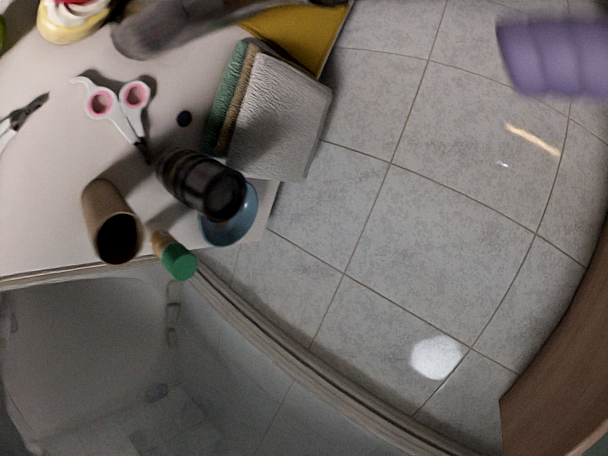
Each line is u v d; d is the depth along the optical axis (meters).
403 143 0.348
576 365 0.154
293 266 0.481
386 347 0.397
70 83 0.103
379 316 0.400
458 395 0.333
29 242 0.126
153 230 0.235
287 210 0.474
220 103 0.233
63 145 0.127
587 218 0.206
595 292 0.172
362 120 0.377
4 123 0.060
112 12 0.083
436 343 0.352
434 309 0.351
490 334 0.304
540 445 0.132
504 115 0.258
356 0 0.335
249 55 0.208
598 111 0.156
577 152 0.200
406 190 0.356
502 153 0.272
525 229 0.268
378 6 0.317
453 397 0.337
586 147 0.188
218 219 0.196
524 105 0.236
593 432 0.071
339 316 0.439
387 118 0.355
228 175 0.188
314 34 0.275
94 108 0.137
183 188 0.187
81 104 0.124
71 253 0.174
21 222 0.113
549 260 0.249
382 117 0.359
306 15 0.242
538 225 0.256
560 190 0.229
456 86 0.288
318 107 0.301
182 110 0.215
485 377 0.308
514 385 0.273
